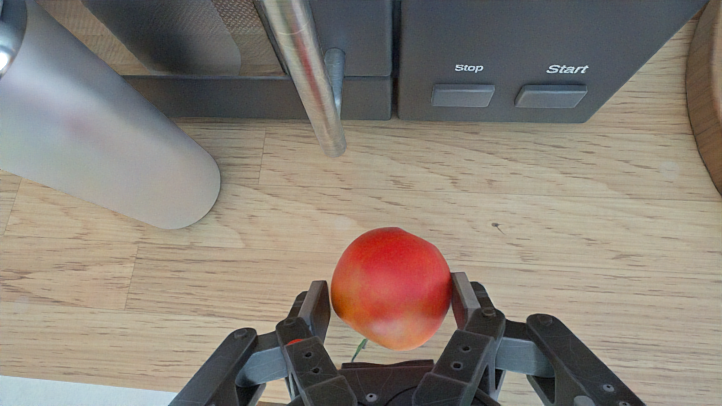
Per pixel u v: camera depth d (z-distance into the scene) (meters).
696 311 0.212
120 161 0.168
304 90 0.133
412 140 0.255
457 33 0.164
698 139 0.234
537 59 0.177
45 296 0.248
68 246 0.256
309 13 0.105
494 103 0.215
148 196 0.197
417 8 0.153
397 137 0.257
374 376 0.125
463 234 0.235
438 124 0.257
